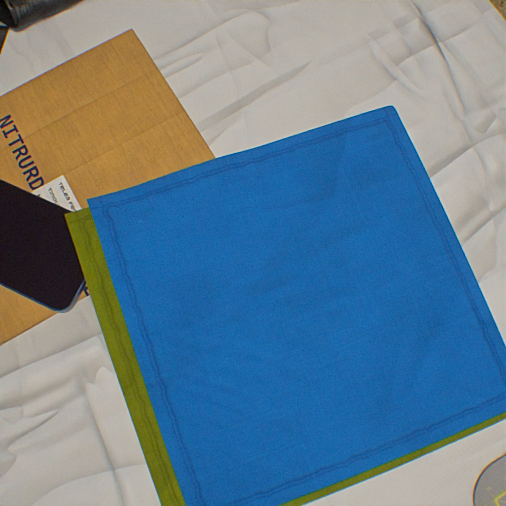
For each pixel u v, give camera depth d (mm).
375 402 411
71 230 427
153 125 463
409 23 498
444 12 501
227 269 435
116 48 482
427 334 424
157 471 397
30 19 476
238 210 443
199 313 426
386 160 460
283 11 499
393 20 498
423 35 495
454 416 408
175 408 408
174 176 449
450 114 474
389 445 403
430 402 411
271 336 422
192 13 497
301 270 435
